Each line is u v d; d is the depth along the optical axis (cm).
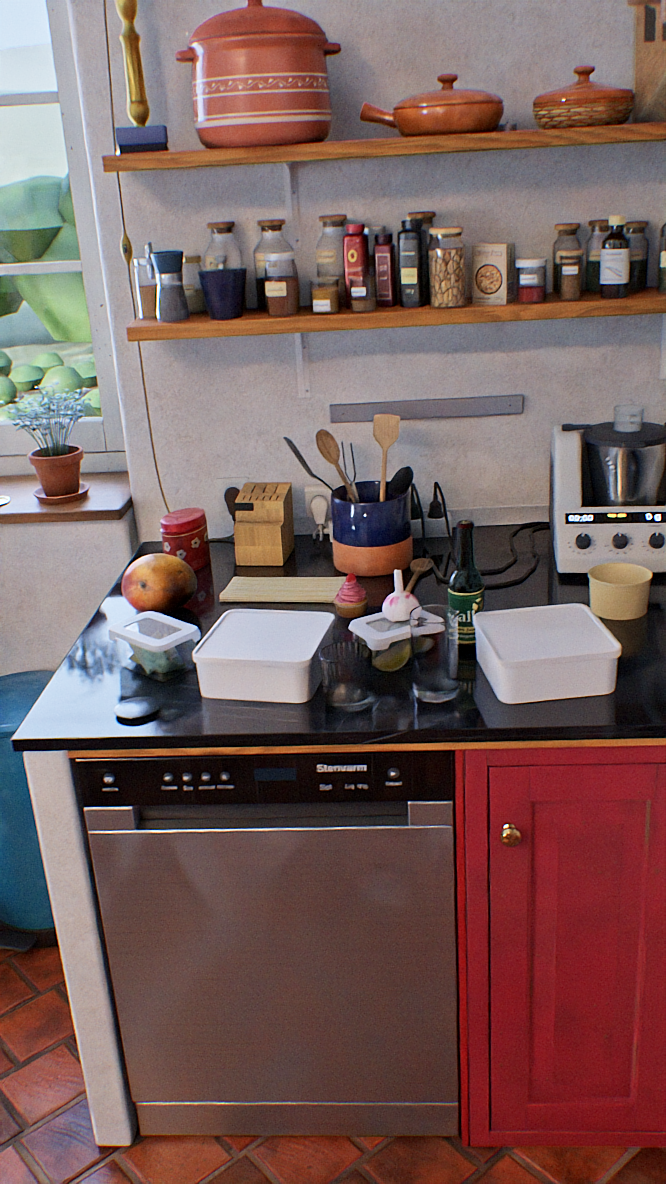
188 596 209.1
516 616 182.7
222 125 197.2
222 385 240.2
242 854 175.0
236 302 216.7
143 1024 189.3
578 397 240.7
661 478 235.7
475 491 248.8
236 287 215.1
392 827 171.7
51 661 260.1
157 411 242.4
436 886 175.4
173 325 216.3
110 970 188.4
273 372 239.0
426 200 225.6
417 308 218.6
